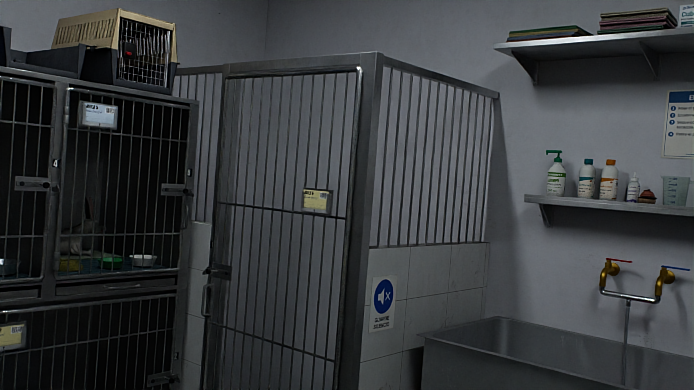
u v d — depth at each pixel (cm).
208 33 367.3
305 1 379.0
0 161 262.1
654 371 250.7
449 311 276.2
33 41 295.6
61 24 278.5
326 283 362.3
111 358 313.3
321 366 362.8
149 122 299.5
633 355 255.6
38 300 234.5
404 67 242.3
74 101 310.3
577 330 273.5
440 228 316.9
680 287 249.4
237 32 382.9
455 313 280.1
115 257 296.6
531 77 284.4
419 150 325.9
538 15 288.6
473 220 305.7
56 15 302.5
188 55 358.3
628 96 263.4
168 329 274.5
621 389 200.8
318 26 371.9
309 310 369.8
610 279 265.7
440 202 317.3
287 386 378.9
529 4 291.4
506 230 295.0
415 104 328.3
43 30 298.5
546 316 282.1
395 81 336.6
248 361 400.6
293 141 381.9
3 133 261.1
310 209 238.1
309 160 373.3
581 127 275.0
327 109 365.7
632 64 262.9
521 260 290.0
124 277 259.6
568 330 275.9
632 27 239.1
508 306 293.3
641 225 258.8
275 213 389.6
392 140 336.6
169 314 285.5
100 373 319.0
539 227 285.2
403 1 334.9
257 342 396.0
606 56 267.5
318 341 364.8
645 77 259.6
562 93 280.6
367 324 233.4
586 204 257.6
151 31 281.9
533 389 218.5
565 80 279.9
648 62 247.5
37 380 307.1
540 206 285.2
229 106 276.8
